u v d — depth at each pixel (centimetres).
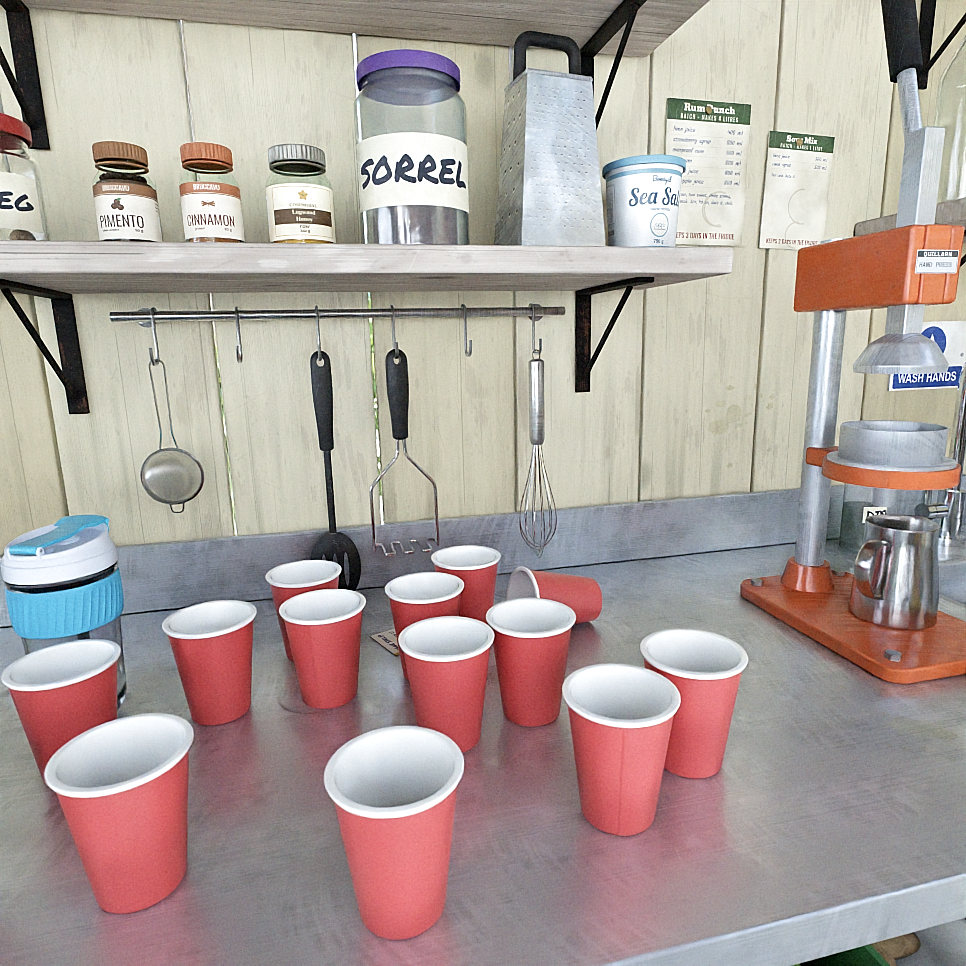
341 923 38.2
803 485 81.7
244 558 86.3
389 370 81.0
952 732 55.1
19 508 81.1
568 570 96.4
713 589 87.7
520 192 72.5
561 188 73.4
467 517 92.8
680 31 88.2
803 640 72.4
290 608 62.2
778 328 100.5
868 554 68.6
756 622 77.3
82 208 76.3
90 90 74.2
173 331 81.1
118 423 81.8
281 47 77.6
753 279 98.0
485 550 77.0
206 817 47.2
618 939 36.8
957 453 101.1
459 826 45.7
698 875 41.0
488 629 55.0
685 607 82.1
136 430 82.4
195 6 71.4
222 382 83.5
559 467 96.8
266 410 85.4
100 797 36.3
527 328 91.4
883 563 71.0
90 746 41.4
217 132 77.8
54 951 36.9
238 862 43.0
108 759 42.3
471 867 42.1
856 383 105.8
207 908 39.5
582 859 42.5
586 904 39.1
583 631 76.0
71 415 80.4
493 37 80.3
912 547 69.4
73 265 57.6
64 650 54.2
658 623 77.6
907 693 61.2
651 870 41.5
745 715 58.3
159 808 38.4
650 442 99.5
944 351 108.0
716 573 93.7
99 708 50.7
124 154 64.7
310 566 73.9
